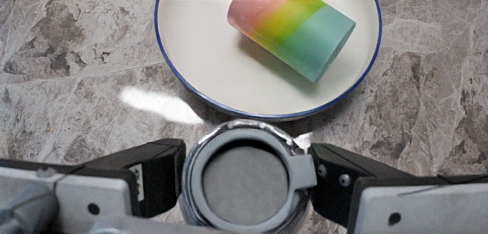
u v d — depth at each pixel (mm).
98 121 357
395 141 359
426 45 389
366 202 70
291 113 310
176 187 130
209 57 365
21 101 361
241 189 129
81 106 361
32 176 71
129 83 369
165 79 370
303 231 334
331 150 134
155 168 120
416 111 368
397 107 368
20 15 390
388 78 377
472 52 390
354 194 79
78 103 362
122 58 376
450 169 352
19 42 380
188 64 358
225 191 128
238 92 354
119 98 364
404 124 364
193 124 359
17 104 360
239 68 364
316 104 346
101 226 53
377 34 336
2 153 345
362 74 321
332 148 137
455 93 375
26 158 345
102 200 70
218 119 361
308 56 304
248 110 345
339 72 361
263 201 128
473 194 70
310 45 299
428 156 355
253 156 132
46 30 384
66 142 351
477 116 368
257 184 129
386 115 366
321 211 127
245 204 127
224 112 327
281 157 132
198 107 363
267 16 306
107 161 111
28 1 396
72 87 366
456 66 384
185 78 344
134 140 353
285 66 366
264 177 130
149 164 118
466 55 388
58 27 386
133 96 365
